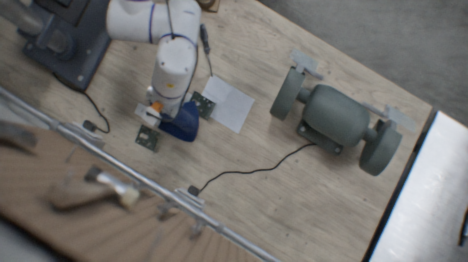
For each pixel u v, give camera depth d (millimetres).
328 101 1494
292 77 1468
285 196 1689
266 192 1690
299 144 1702
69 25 1698
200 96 1707
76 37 1695
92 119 1709
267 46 1726
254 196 1689
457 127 1705
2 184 607
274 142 1702
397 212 1684
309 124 1554
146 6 1286
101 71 1721
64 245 534
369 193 1689
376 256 1674
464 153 1698
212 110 1620
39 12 1441
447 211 1684
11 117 1283
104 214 767
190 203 1432
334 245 1677
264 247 1676
